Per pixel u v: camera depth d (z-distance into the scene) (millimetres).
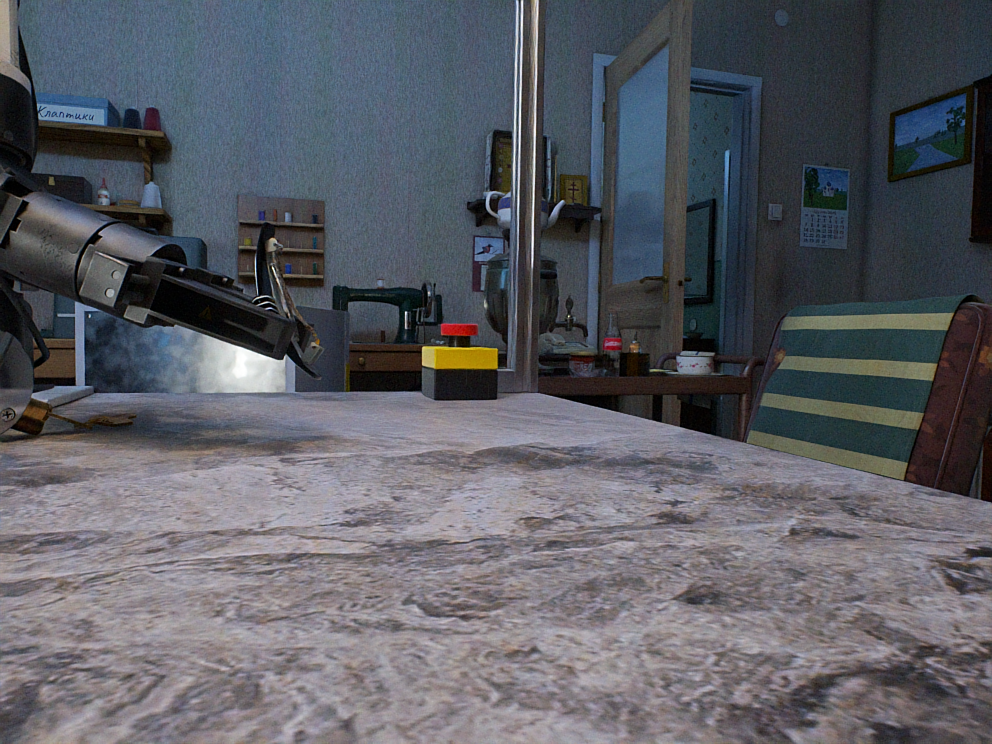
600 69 3300
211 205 2850
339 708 130
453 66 3110
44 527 244
